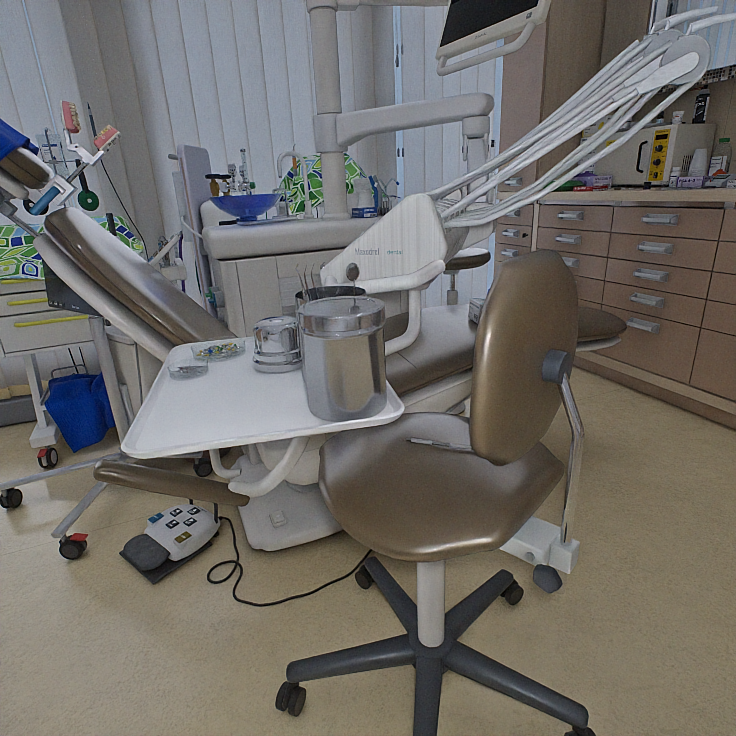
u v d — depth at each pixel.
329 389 0.546
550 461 0.782
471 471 0.768
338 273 0.812
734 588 1.201
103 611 1.236
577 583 1.241
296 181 2.049
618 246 2.212
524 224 2.745
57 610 1.246
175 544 1.368
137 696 1.021
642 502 1.529
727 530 1.393
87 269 0.876
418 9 2.456
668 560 1.298
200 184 2.019
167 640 1.146
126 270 0.923
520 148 0.708
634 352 2.237
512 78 2.625
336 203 1.610
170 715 0.980
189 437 0.545
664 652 1.052
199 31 2.131
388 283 0.738
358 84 2.467
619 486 1.613
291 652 1.099
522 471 0.753
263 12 2.209
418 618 0.953
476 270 3.093
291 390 0.657
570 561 0.686
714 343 1.897
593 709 0.949
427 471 0.777
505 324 0.542
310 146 2.457
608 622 1.130
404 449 0.840
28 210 1.926
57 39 1.954
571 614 1.155
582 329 1.444
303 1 2.241
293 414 0.587
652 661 1.035
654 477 1.650
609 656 1.050
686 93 2.331
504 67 2.665
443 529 0.656
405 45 2.500
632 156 2.346
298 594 1.255
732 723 0.912
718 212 1.797
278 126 2.379
